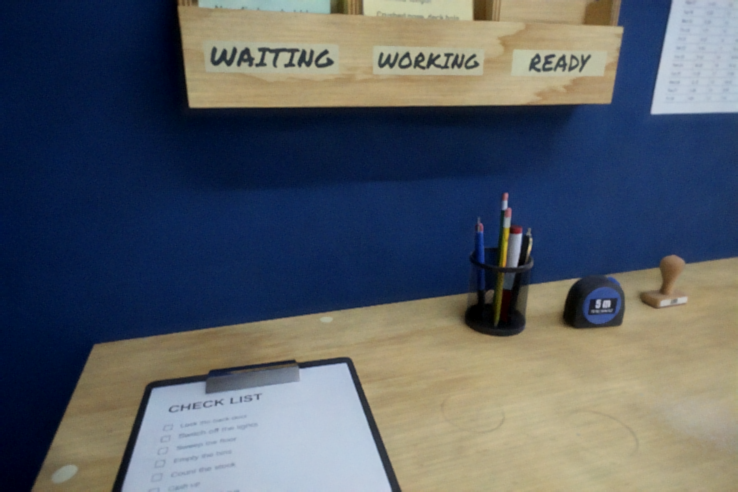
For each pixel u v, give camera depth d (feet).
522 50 1.962
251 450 1.428
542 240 2.574
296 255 2.174
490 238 2.468
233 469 1.359
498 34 1.912
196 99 1.653
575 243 2.649
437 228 2.355
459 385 1.761
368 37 1.763
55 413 2.063
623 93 2.443
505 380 1.793
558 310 2.343
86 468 1.382
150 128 1.838
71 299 1.941
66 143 1.771
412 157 2.200
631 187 2.647
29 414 2.031
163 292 2.044
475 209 2.388
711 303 2.435
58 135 1.756
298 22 1.677
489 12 1.938
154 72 1.786
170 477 1.332
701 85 2.568
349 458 1.400
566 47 2.020
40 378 2.000
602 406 1.658
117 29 1.712
